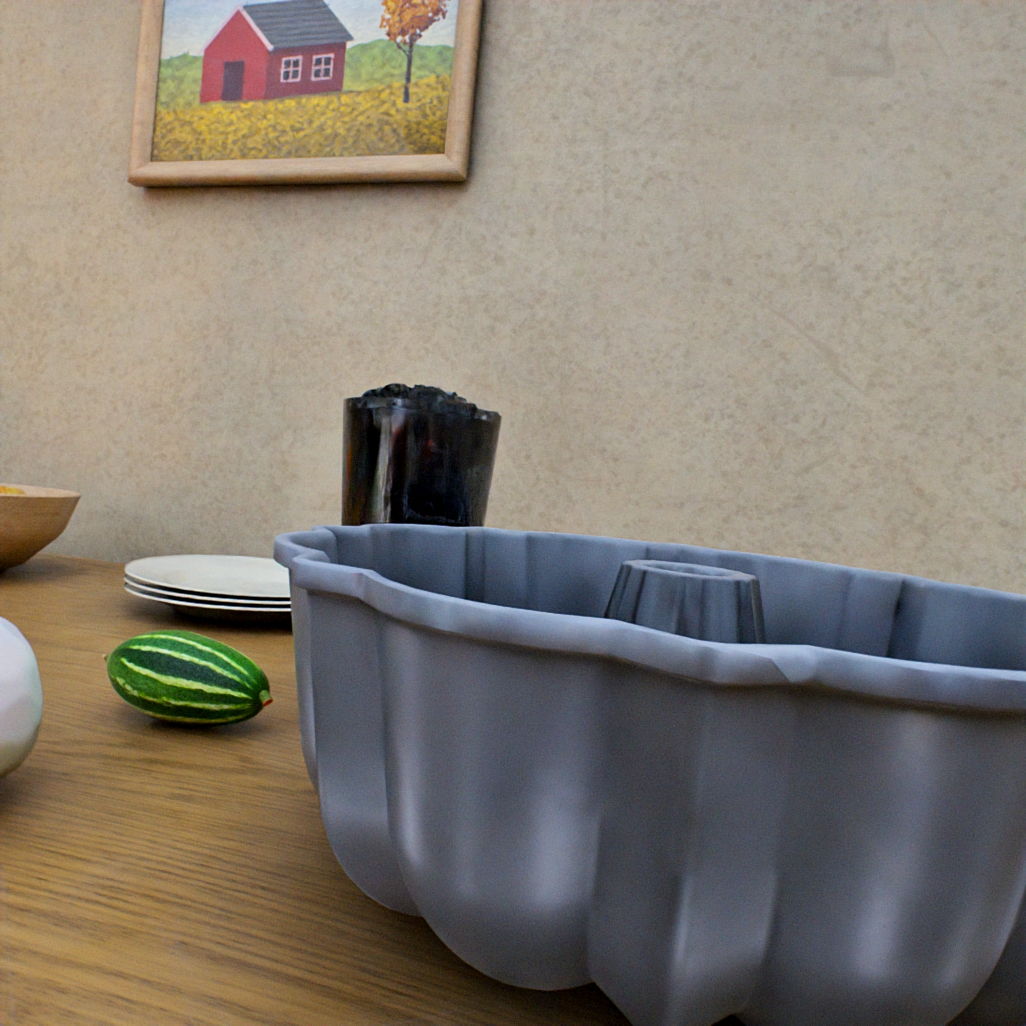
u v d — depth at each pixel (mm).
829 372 711
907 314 694
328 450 849
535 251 787
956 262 684
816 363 714
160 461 908
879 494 699
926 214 691
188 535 896
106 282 930
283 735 352
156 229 912
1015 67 673
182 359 901
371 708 182
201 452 893
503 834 153
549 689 146
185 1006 171
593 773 148
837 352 710
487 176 802
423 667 157
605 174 769
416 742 162
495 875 155
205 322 893
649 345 756
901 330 695
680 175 749
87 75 941
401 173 801
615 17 767
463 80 782
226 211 886
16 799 263
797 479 718
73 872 221
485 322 801
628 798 145
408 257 825
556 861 152
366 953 196
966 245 682
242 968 186
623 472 762
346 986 183
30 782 277
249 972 185
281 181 849
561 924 155
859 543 703
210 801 276
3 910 200
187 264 900
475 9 781
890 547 696
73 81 946
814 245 716
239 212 881
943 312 686
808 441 716
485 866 155
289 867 235
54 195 953
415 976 189
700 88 745
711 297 740
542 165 786
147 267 915
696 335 744
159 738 333
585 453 772
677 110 750
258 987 180
